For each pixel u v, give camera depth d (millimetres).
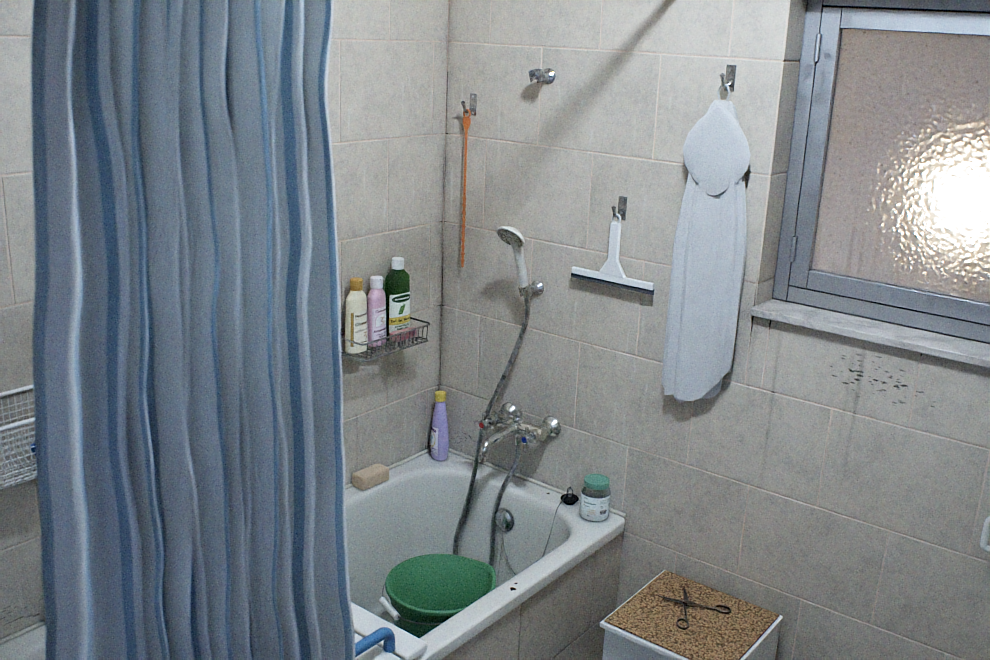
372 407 2779
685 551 2568
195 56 1216
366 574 2774
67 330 1166
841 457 2243
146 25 1168
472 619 2165
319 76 1370
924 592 2183
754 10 2147
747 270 2292
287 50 1340
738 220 2243
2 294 1853
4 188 1812
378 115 2551
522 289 2626
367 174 2566
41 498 1260
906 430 2134
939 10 2012
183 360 1302
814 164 2234
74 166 1115
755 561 2442
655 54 2320
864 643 2302
